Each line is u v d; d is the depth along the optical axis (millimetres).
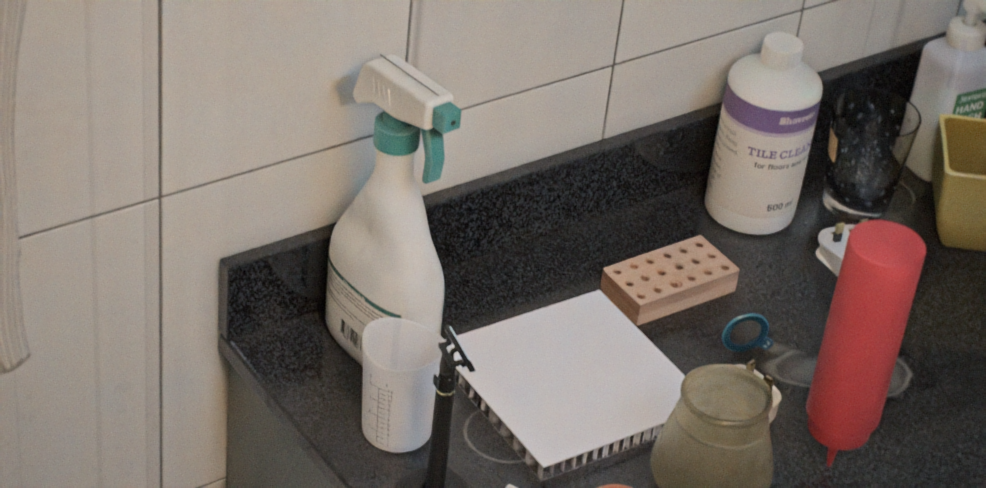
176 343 1577
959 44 1774
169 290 1542
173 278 1537
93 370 1543
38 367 1510
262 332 1596
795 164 1716
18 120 1377
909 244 1411
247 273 1555
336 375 1565
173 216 1503
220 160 1498
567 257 1706
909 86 1904
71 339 1513
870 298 1409
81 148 1420
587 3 1623
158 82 1427
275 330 1600
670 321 1653
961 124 1765
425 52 1553
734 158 1716
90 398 1558
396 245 1500
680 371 1605
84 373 1540
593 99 1690
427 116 1421
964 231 1739
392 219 1494
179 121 1456
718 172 1739
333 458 1494
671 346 1628
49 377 1522
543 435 1512
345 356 1583
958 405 1604
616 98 1706
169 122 1451
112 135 1429
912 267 1396
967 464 1551
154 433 1618
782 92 1675
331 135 1546
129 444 1609
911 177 1844
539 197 1696
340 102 1533
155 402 1599
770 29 1769
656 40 1694
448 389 1387
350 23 1495
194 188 1500
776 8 1758
